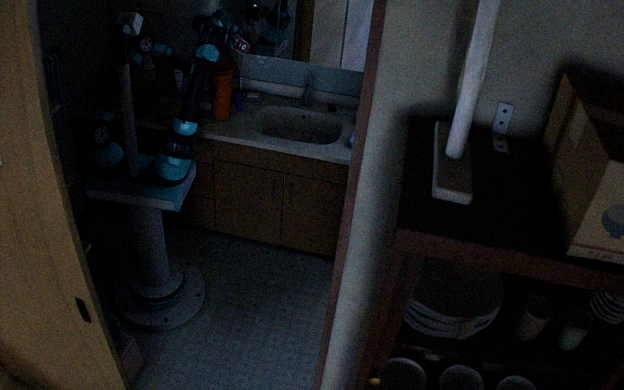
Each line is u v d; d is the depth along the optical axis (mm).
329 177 2686
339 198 2757
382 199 1063
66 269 1423
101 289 2803
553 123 795
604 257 658
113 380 1833
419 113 921
